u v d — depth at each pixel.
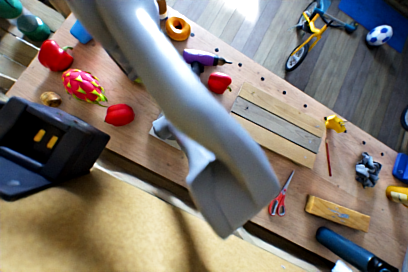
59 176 0.189
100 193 0.226
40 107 0.201
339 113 1.822
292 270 0.317
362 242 0.688
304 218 0.651
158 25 0.153
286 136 0.628
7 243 0.108
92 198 0.205
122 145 0.556
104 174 0.294
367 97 1.914
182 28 0.603
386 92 1.973
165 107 0.108
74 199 0.185
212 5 1.666
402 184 0.755
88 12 0.128
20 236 0.116
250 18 1.732
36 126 0.205
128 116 0.514
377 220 0.712
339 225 0.676
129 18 0.123
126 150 0.557
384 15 2.069
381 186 0.732
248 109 0.611
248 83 0.621
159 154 0.575
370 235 0.698
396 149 1.919
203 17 1.636
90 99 0.516
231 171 0.133
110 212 0.196
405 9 2.108
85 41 0.546
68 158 0.191
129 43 0.120
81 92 0.479
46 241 0.122
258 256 0.297
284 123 0.632
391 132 1.929
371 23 2.017
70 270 0.112
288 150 0.624
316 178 0.677
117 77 0.574
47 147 0.205
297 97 0.698
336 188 0.690
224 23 1.671
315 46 1.849
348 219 0.650
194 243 0.227
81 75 0.483
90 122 0.545
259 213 0.620
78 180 0.229
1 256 0.099
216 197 0.124
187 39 0.634
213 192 0.125
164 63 0.109
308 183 0.669
